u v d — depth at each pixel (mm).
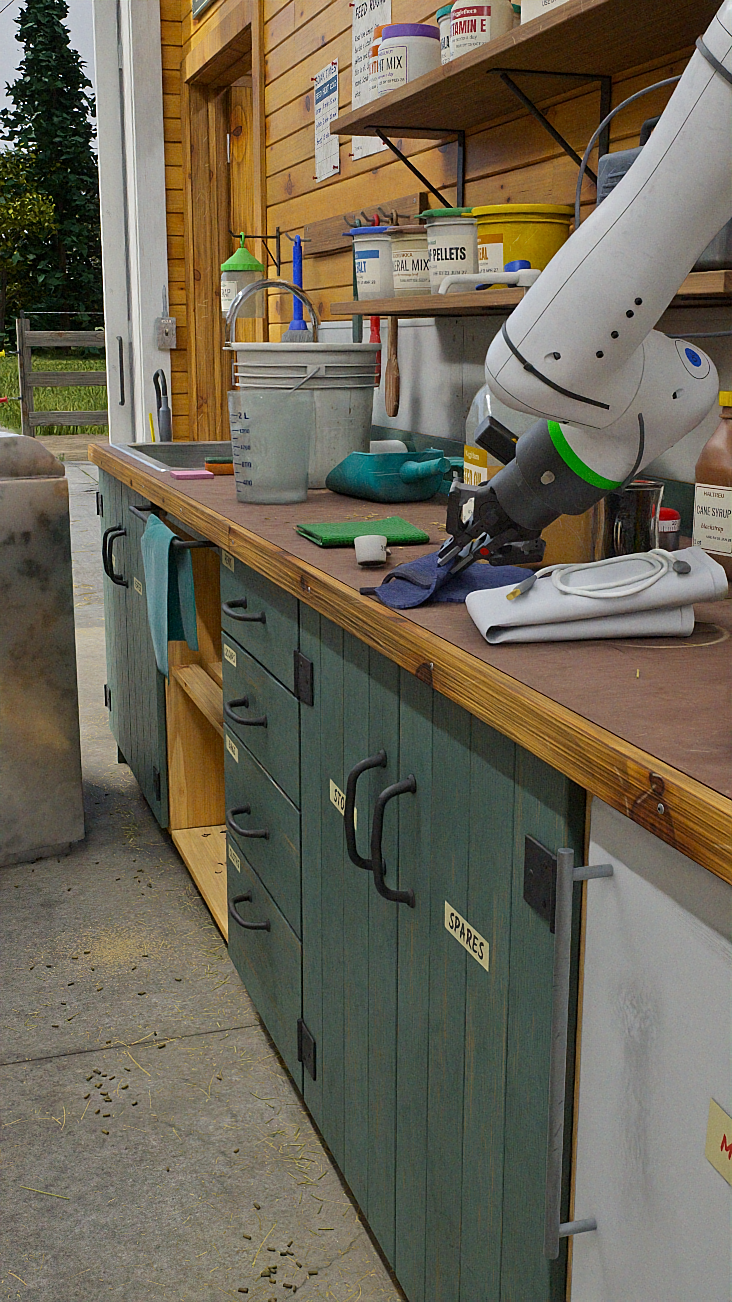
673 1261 970
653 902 962
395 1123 1571
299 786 1881
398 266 2538
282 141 3926
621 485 1318
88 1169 1985
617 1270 1056
